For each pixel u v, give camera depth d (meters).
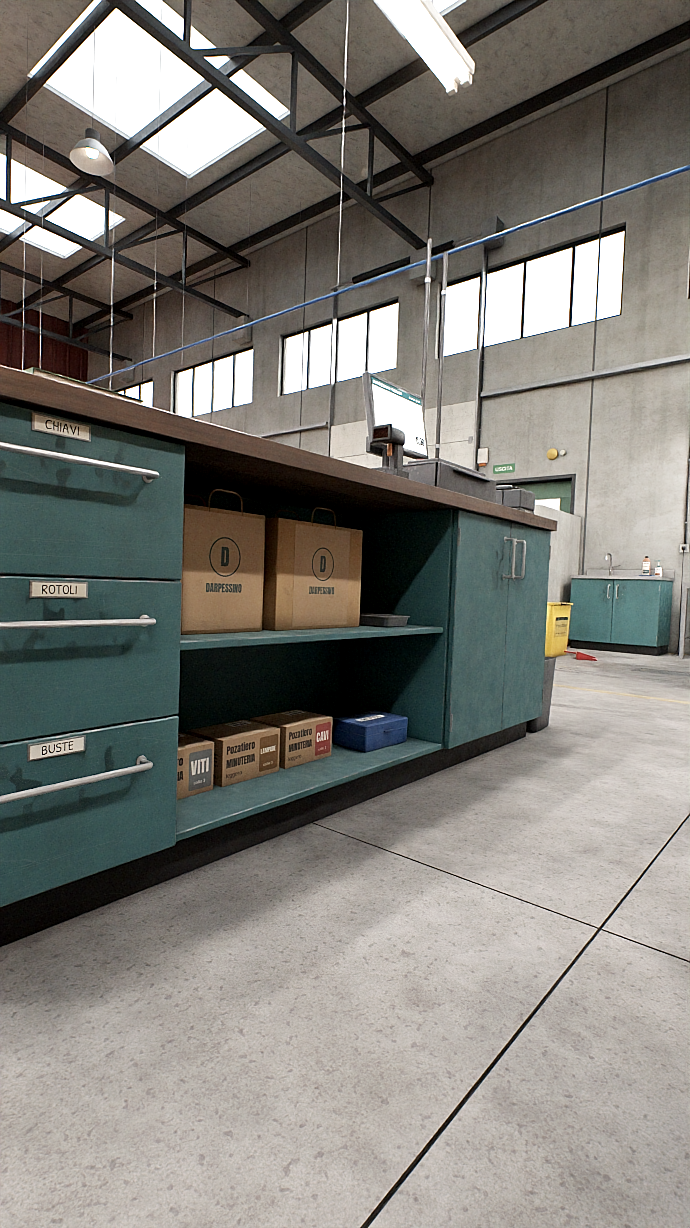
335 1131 0.720
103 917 1.156
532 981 1.012
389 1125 0.730
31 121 8.367
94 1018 0.890
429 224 9.056
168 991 0.955
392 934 1.135
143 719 1.168
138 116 8.292
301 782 1.620
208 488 1.784
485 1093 0.782
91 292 13.369
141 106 8.113
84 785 1.082
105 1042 0.845
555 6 6.451
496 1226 0.618
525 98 7.679
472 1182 0.663
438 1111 0.753
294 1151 0.692
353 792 1.786
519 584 2.429
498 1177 0.670
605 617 6.977
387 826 1.648
